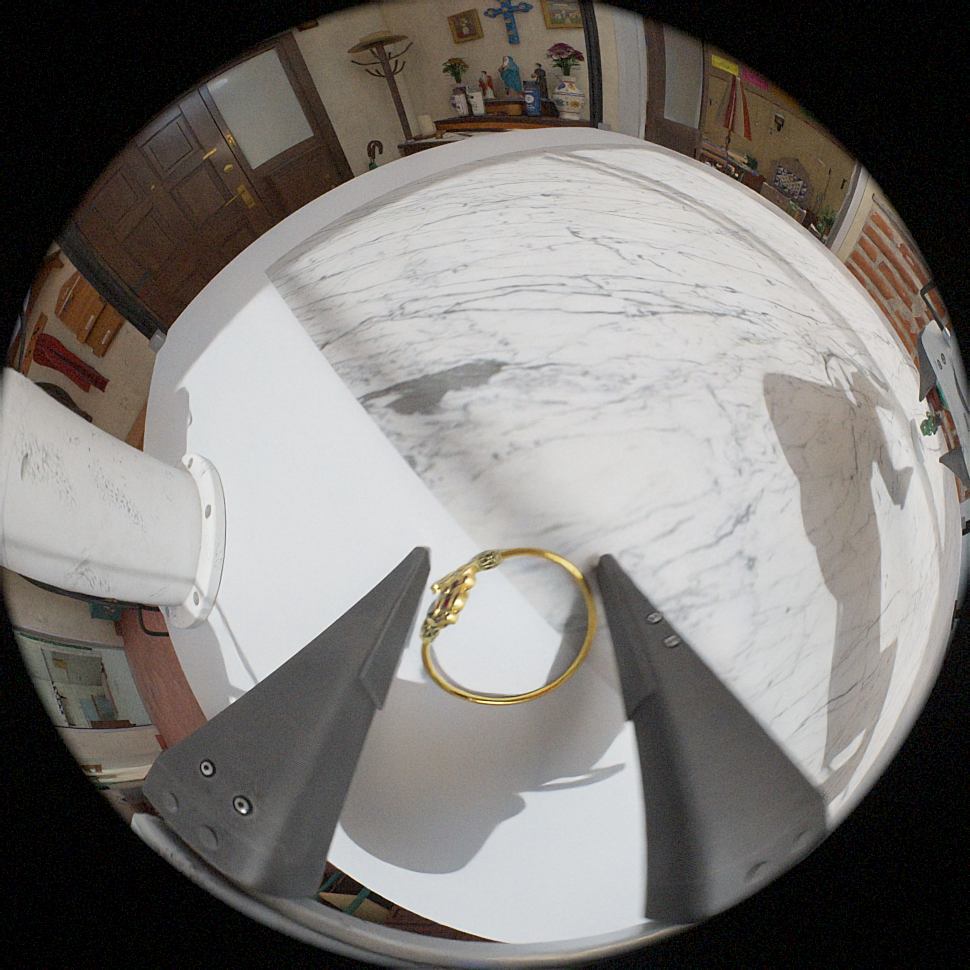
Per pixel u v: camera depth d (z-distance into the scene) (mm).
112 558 61
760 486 106
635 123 461
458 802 83
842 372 112
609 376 132
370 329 162
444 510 125
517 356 141
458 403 137
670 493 113
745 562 99
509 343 144
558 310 148
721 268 152
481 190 218
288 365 167
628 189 204
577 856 61
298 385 159
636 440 122
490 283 161
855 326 122
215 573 124
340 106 560
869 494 85
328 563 124
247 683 109
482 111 610
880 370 102
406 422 138
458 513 123
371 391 147
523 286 157
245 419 160
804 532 95
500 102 553
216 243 855
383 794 86
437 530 122
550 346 141
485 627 109
